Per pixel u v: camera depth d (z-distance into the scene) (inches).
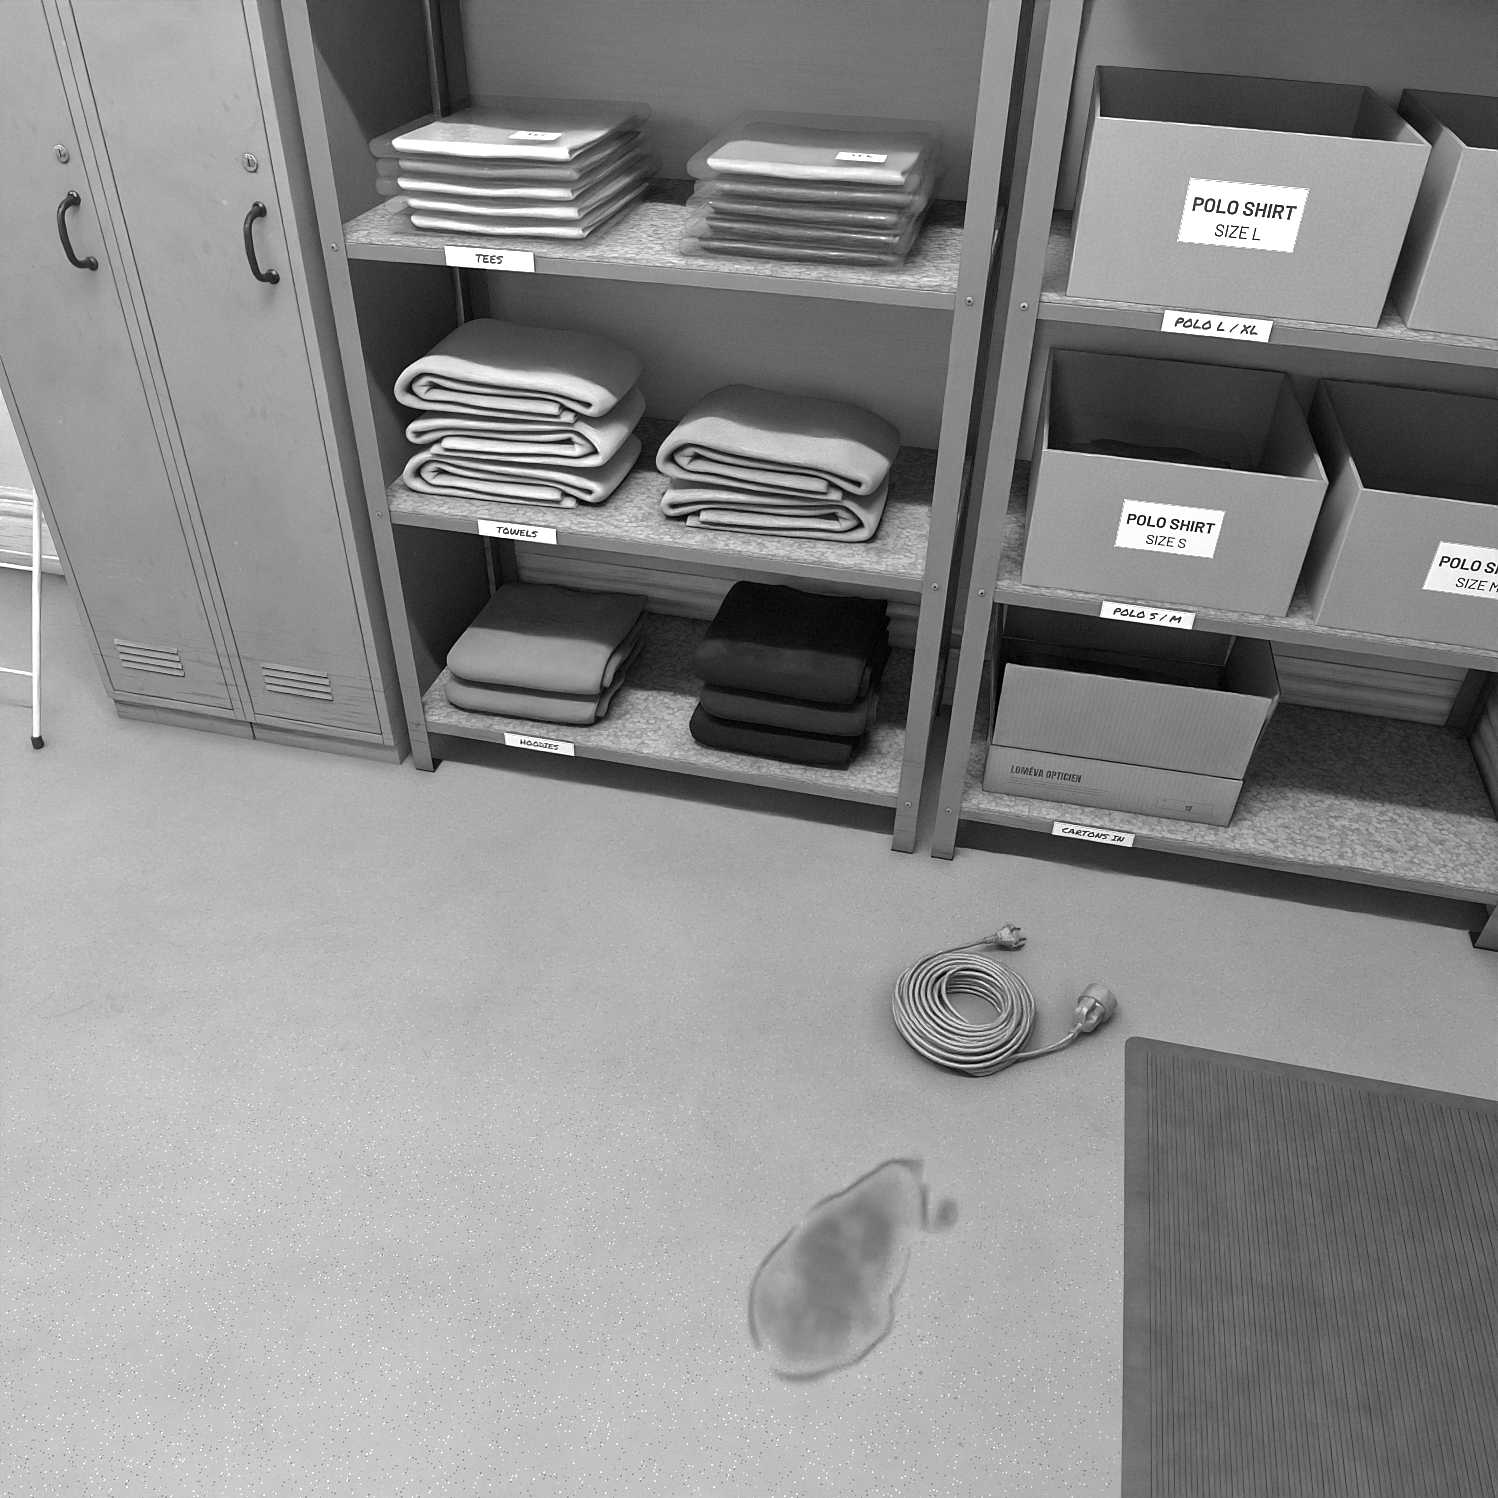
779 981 71.67
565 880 78.07
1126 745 73.69
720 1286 56.70
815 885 78.09
